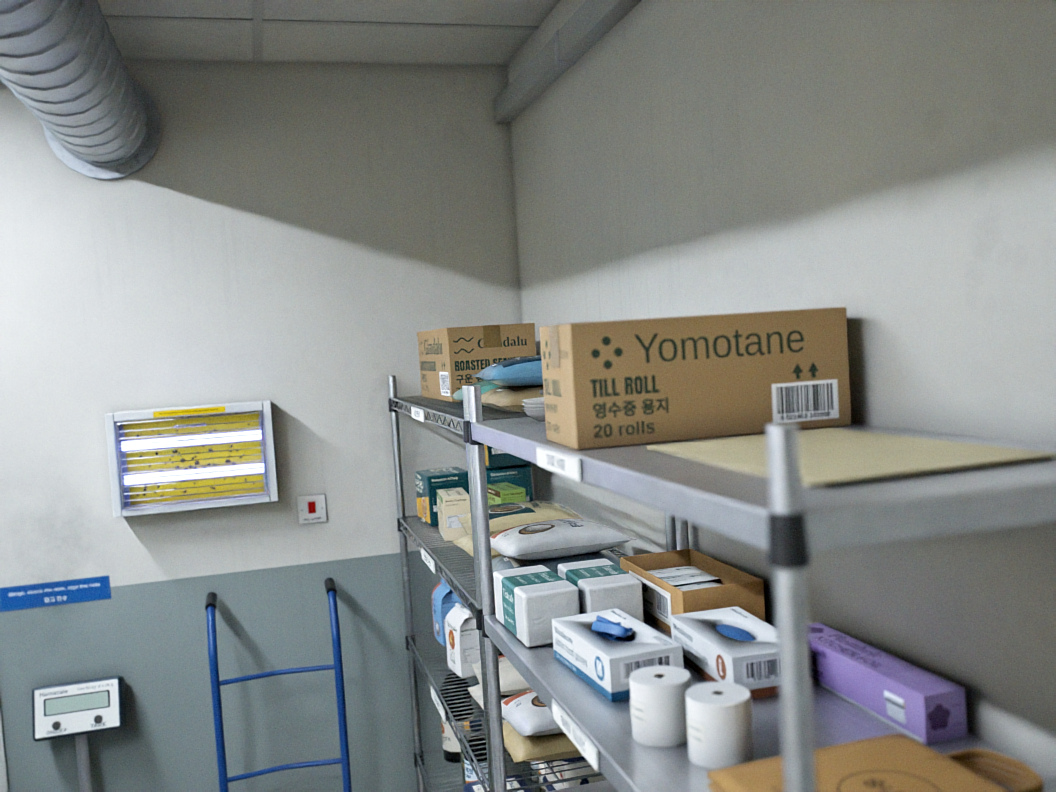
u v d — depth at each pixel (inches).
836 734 50.08
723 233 72.16
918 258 51.31
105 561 115.61
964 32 46.85
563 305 110.75
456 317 125.93
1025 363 44.70
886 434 48.35
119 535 115.94
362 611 123.93
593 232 99.30
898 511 31.96
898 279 53.03
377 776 125.13
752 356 53.94
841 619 60.89
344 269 121.94
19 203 111.92
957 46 47.38
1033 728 45.92
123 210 114.89
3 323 111.88
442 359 107.01
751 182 67.61
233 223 118.24
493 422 73.97
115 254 114.82
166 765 118.20
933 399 51.00
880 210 54.09
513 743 85.84
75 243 113.63
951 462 37.84
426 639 126.25
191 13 100.64
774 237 65.20
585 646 59.58
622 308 93.08
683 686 50.05
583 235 102.34
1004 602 47.13
